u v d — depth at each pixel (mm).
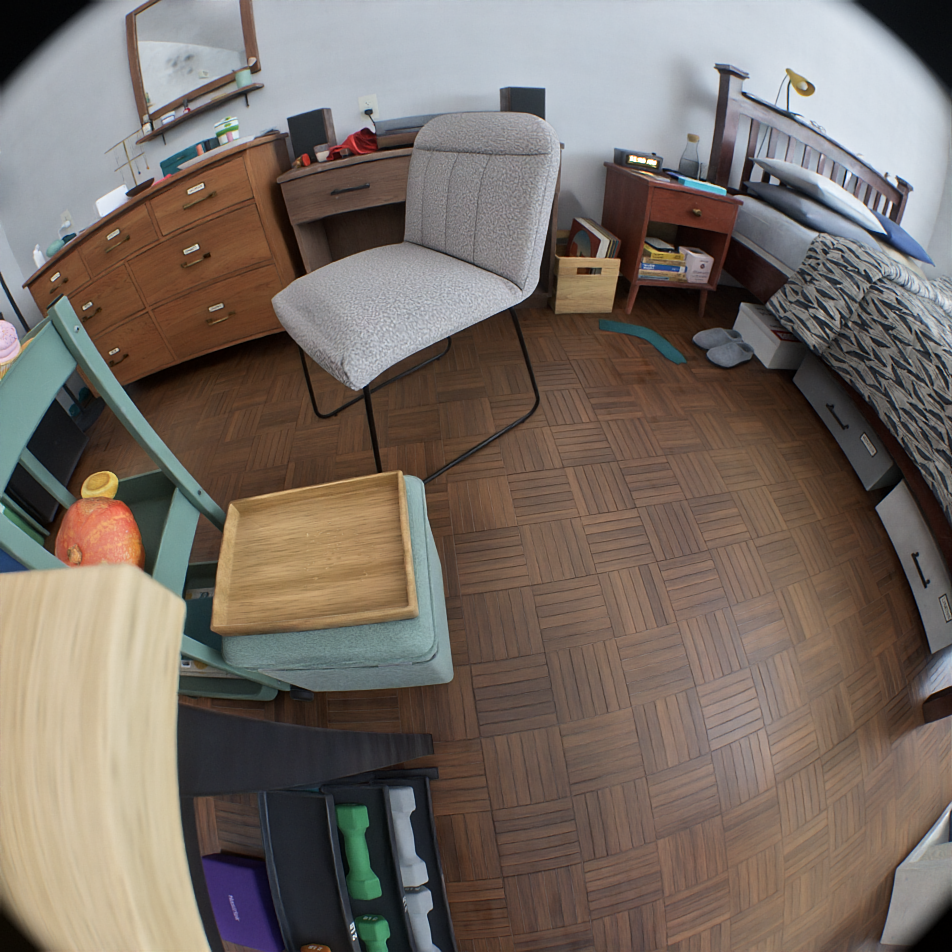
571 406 1143
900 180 673
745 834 467
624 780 591
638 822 535
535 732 664
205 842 489
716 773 566
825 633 690
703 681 684
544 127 488
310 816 365
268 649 427
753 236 1104
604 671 722
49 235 767
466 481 1003
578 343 1331
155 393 1384
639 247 1188
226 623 433
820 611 725
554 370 1243
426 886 458
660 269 1290
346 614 417
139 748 59
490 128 529
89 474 1136
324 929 260
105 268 811
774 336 1169
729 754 584
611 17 577
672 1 417
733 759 575
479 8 584
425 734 614
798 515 887
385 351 623
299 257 1236
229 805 555
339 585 463
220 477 1061
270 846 331
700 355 1298
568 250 1495
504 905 456
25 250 724
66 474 1080
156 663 77
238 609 445
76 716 50
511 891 474
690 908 388
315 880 308
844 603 723
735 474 978
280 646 429
